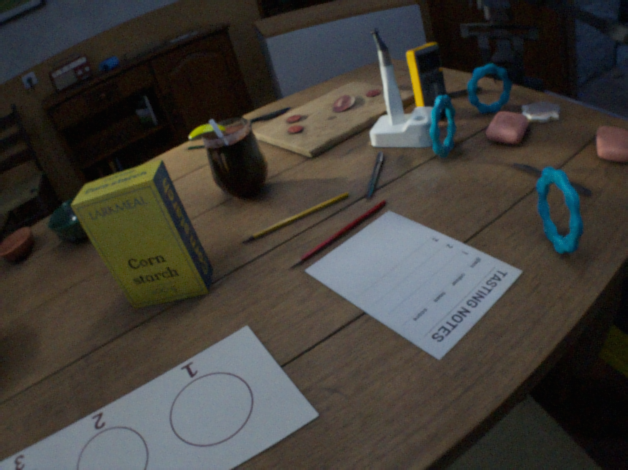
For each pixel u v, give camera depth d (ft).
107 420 1.387
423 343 1.352
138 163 9.339
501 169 2.011
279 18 7.335
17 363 1.750
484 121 2.450
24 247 2.511
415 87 2.495
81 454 1.278
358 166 2.363
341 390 1.300
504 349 1.242
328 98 3.172
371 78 3.517
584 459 1.662
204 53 7.950
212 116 8.583
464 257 1.606
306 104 3.178
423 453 1.058
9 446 1.355
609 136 1.845
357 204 2.078
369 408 1.223
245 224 2.184
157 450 1.252
